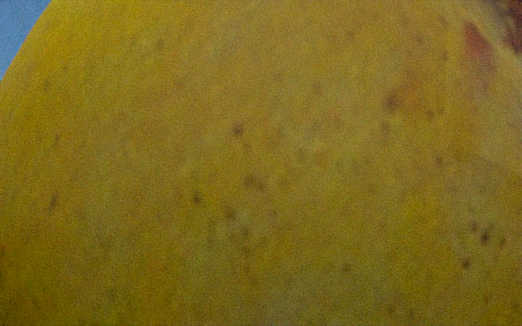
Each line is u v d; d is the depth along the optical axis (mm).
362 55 103
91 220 112
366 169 102
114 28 114
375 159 102
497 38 107
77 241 113
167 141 107
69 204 113
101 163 111
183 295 107
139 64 110
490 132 103
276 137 103
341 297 103
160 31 110
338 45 103
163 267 108
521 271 104
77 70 116
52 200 115
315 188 102
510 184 103
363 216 102
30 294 117
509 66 106
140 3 113
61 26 121
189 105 106
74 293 113
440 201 102
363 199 102
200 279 107
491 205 103
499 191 103
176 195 107
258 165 103
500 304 104
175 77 108
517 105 105
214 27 107
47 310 115
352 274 103
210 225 106
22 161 119
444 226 102
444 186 102
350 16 103
